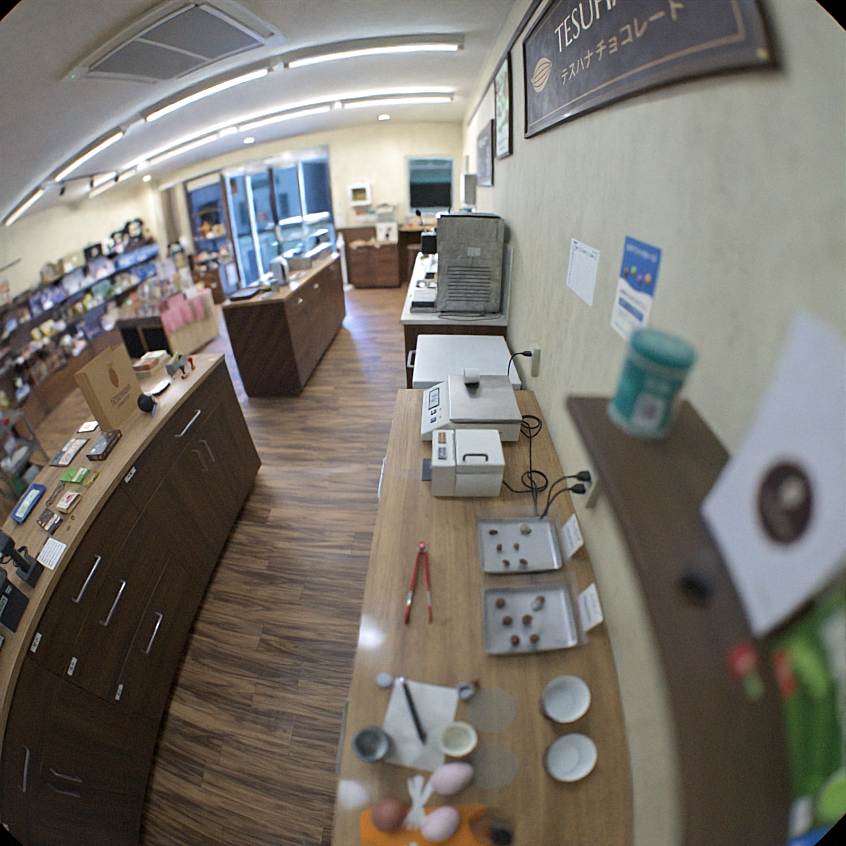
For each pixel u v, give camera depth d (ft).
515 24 2.925
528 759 1.418
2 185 2.970
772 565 0.569
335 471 7.468
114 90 2.882
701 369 1.357
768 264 0.809
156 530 3.858
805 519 0.480
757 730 0.328
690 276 1.352
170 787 2.145
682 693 0.502
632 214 1.800
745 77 0.460
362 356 11.794
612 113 1.647
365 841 0.986
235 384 10.674
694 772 0.325
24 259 7.671
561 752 1.411
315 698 3.795
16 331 8.129
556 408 3.703
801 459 0.519
